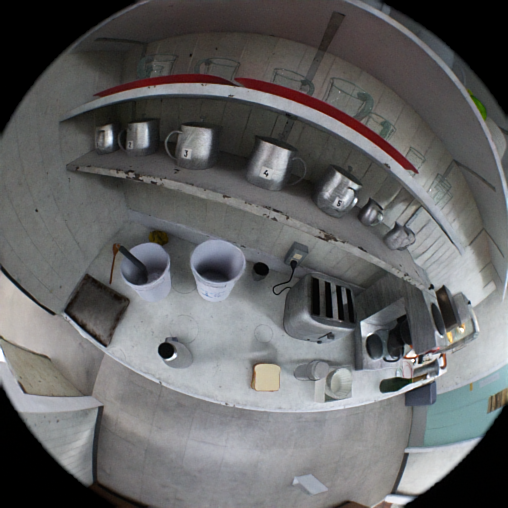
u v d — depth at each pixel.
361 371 0.620
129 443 0.402
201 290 0.604
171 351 0.440
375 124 0.301
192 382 0.445
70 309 0.376
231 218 0.696
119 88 0.122
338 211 0.354
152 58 0.169
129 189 0.636
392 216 0.516
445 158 0.247
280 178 0.336
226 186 0.321
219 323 0.621
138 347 0.448
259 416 0.944
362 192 0.489
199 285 0.578
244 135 0.430
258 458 0.652
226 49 0.192
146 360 0.432
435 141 0.230
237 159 0.450
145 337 0.483
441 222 0.210
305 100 0.166
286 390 0.510
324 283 0.661
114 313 0.479
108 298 0.500
